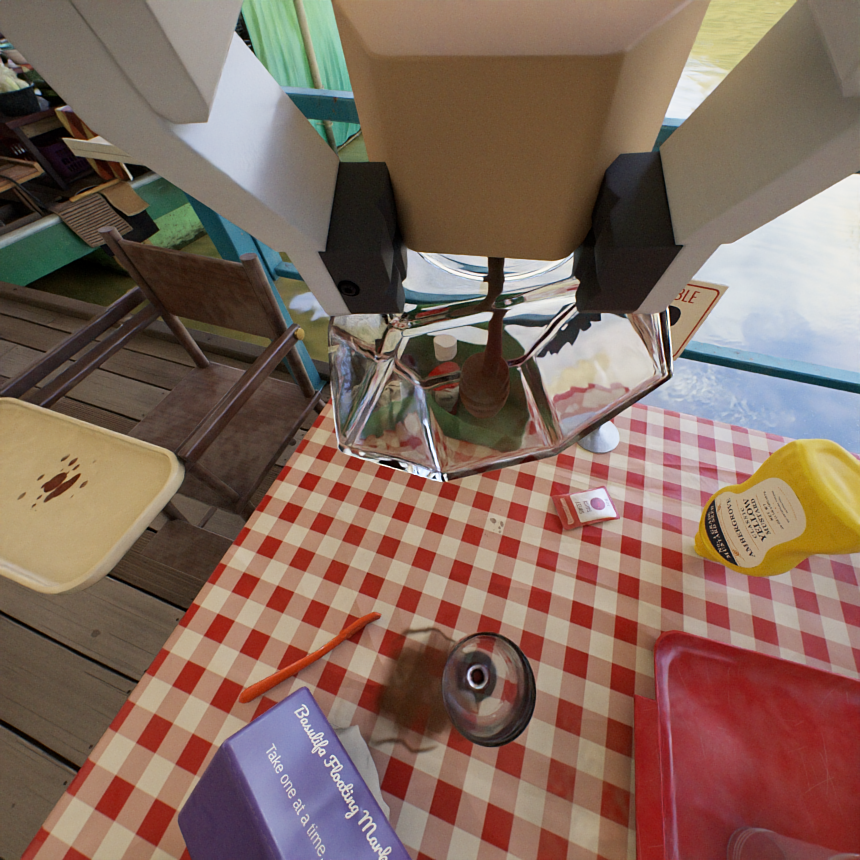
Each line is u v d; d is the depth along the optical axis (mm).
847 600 403
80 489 489
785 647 378
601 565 428
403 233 62
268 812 229
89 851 305
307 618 402
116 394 1584
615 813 312
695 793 315
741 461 503
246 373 619
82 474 502
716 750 330
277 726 270
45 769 893
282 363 1603
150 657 1023
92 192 2535
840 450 291
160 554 878
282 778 247
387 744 340
